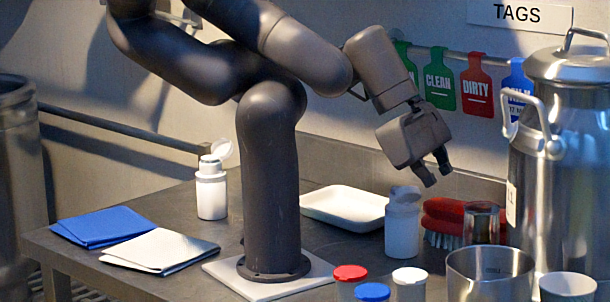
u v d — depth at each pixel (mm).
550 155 1493
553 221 1517
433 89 2003
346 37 2200
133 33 1713
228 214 2090
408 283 1556
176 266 1829
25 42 3097
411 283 1556
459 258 1457
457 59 1943
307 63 1667
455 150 2063
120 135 2858
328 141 2204
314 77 1669
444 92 1987
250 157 1703
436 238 1922
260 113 1667
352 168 2172
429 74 1997
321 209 2093
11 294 2820
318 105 2301
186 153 2669
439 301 1676
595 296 1525
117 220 2045
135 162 2836
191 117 2623
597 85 1463
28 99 2703
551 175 1501
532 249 1553
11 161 2666
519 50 1910
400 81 1711
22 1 3060
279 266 1748
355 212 2071
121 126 2717
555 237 1521
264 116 1667
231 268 1805
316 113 2311
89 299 3160
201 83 1689
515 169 1562
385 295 1517
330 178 2224
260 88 1688
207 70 1686
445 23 2013
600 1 1776
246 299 1705
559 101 1505
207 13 1735
